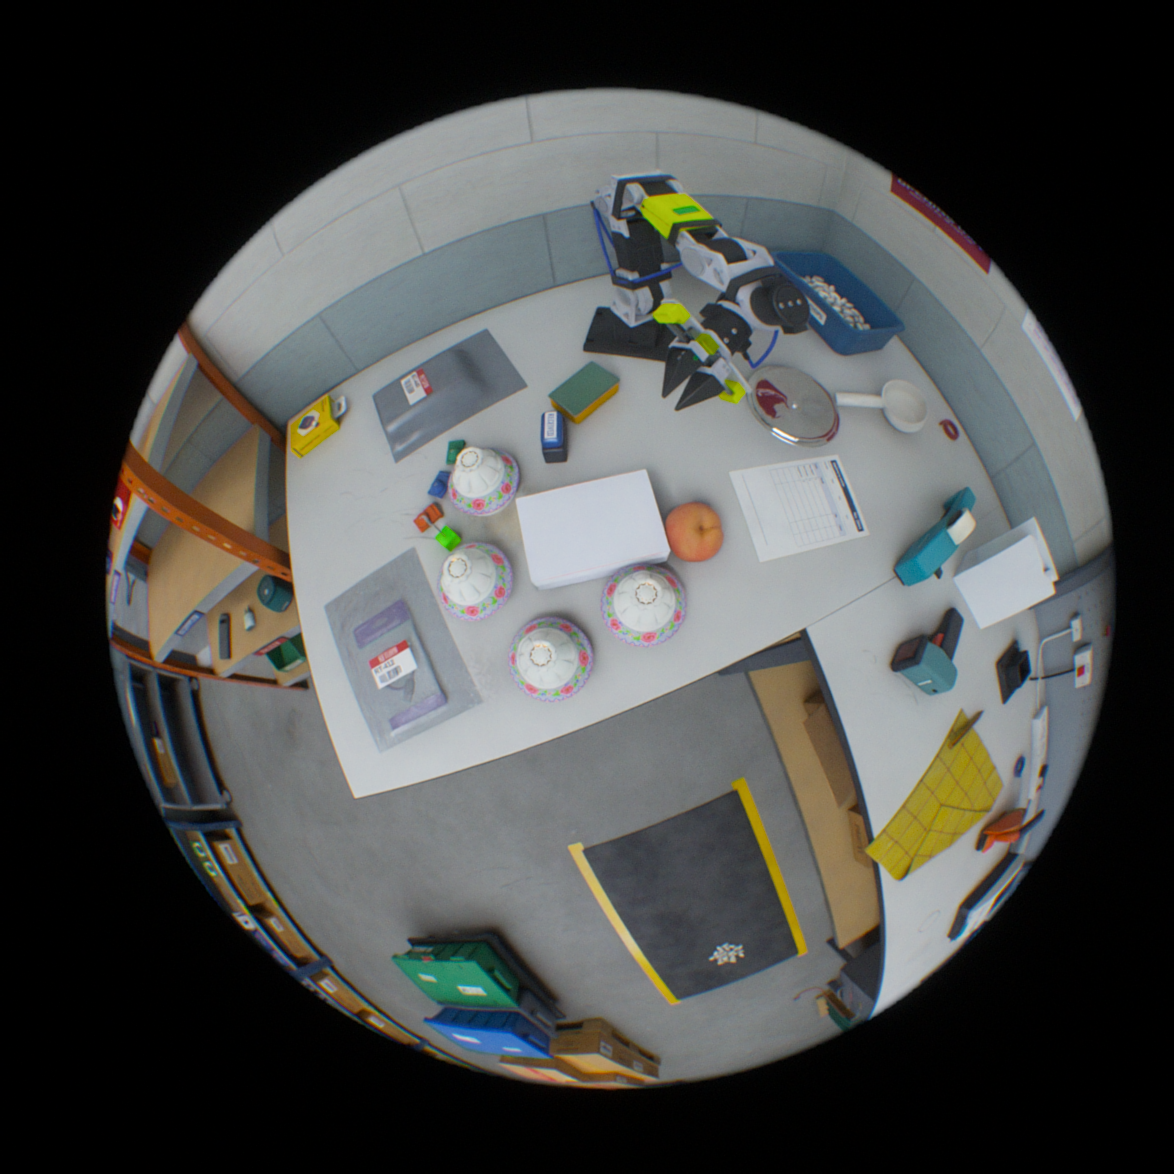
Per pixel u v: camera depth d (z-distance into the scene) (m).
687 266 0.427
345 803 1.409
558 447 0.652
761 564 0.652
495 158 0.369
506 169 0.411
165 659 0.650
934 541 0.538
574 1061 0.735
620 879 1.346
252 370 0.537
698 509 0.590
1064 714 0.449
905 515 0.665
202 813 1.162
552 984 1.217
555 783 1.436
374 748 0.605
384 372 0.756
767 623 0.634
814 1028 0.926
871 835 0.556
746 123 0.281
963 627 0.619
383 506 0.688
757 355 0.737
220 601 0.978
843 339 0.683
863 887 1.115
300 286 0.437
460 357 0.717
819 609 0.636
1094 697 0.271
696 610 0.640
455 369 0.691
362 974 1.138
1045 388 0.321
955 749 0.571
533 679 0.560
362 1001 0.923
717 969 1.216
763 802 1.398
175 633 0.574
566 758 1.454
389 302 0.628
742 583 0.647
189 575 0.597
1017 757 0.544
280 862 1.307
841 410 0.710
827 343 0.739
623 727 1.473
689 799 1.412
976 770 0.554
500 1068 0.843
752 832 1.372
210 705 1.486
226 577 0.589
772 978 1.176
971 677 0.598
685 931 1.280
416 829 1.394
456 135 0.247
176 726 1.299
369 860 1.353
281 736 1.465
